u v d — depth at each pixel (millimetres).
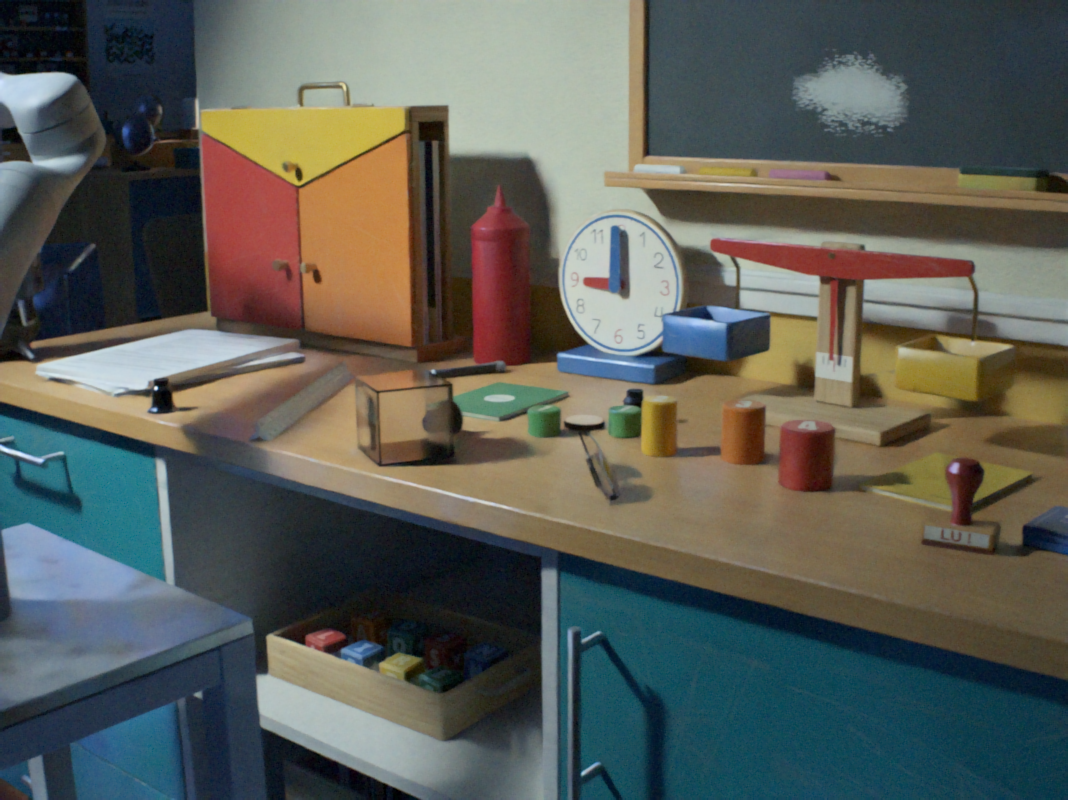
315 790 1566
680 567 1031
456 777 1342
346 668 1491
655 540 1047
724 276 1621
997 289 1426
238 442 1362
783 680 1013
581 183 1759
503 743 1415
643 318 1637
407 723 1447
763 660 1021
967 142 1402
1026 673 884
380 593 1711
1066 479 1200
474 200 1884
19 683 1065
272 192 1858
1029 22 1333
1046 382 1410
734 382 1623
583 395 1558
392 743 1415
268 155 1849
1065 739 873
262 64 2118
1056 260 1378
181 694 1158
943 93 1408
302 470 1303
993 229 1416
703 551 1021
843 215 1528
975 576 958
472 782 1332
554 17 1734
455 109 1874
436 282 1764
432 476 1229
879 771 972
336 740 1421
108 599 1253
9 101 1445
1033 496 1150
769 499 1151
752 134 1567
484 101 1838
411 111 1675
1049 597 914
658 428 1281
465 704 1440
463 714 1439
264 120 1841
